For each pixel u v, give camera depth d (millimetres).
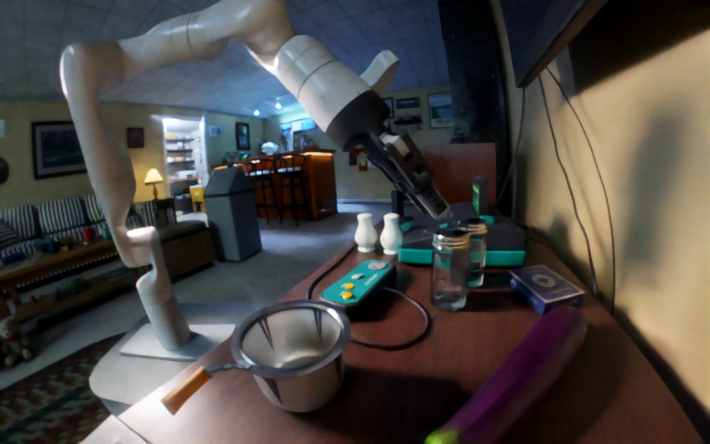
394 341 215
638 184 195
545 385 101
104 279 1094
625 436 58
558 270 300
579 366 130
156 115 2831
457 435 87
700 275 90
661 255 149
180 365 404
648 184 175
